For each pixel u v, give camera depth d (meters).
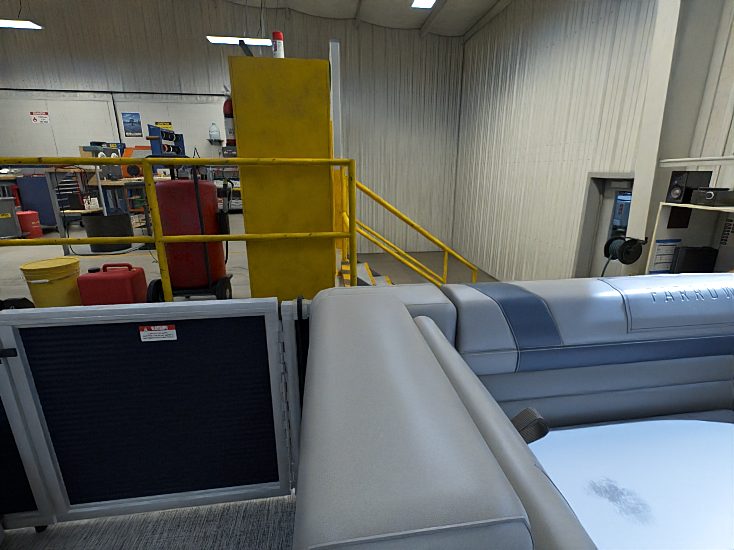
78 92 7.347
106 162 1.989
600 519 0.603
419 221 9.110
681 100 3.076
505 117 6.473
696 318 0.873
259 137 2.156
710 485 0.669
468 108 8.098
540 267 5.573
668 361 0.899
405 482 0.265
